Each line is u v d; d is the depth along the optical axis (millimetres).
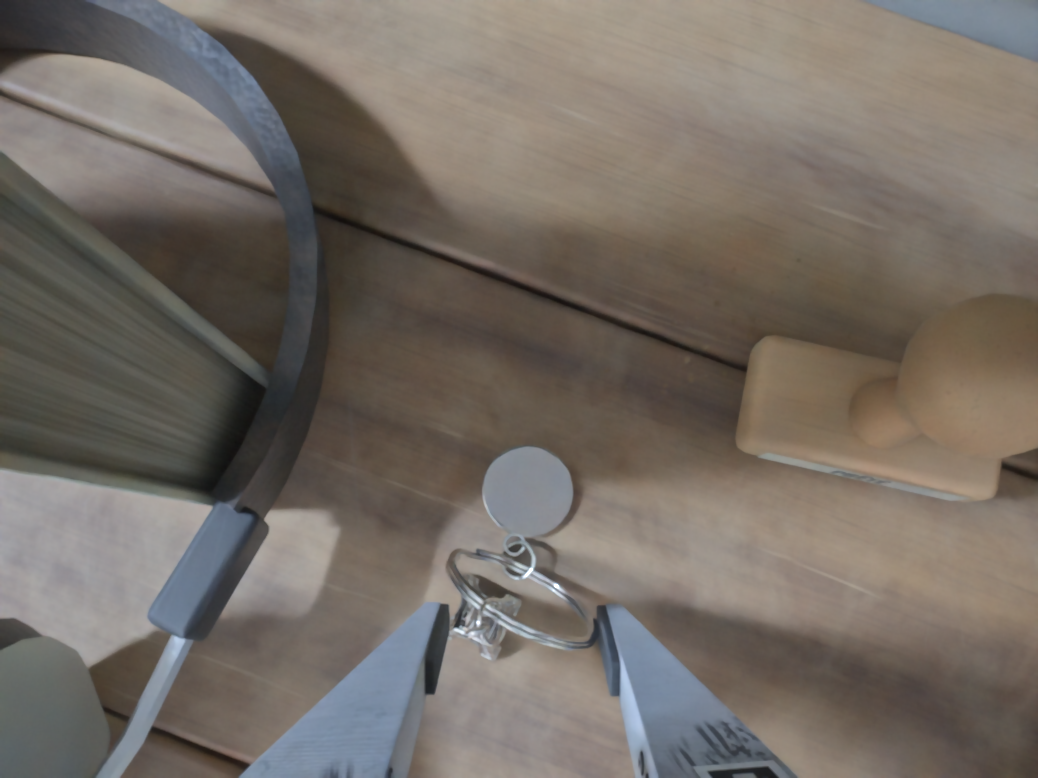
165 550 208
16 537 208
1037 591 214
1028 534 216
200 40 206
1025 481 219
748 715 206
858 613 211
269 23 234
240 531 175
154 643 204
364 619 207
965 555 215
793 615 210
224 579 174
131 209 223
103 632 204
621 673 165
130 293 125
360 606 207
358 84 232
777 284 226
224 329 218
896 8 260
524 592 209
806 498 216
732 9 239
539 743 203
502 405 217
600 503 214
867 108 235
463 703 204
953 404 150
